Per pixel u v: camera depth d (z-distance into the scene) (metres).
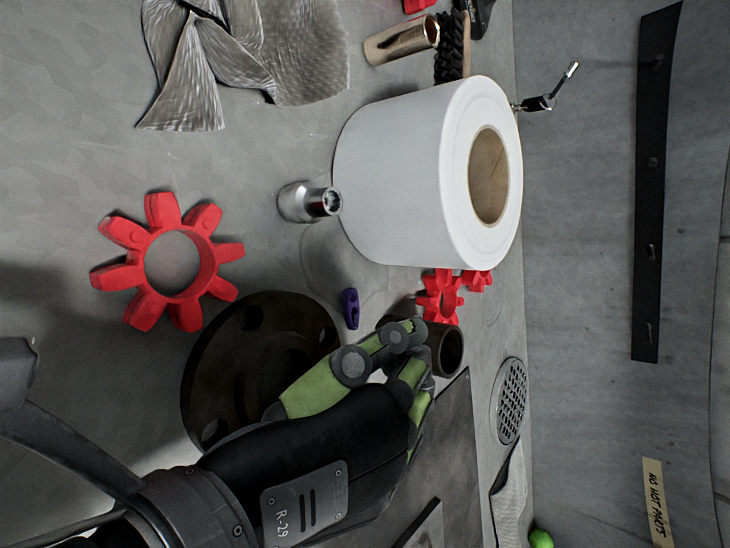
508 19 0.602
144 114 0.226
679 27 0.503
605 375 0.663
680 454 0.625
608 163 0.583
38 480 0.202
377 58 0.357
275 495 0.166
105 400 0.218
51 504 0.207
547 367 0.723
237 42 0.207
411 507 0.455
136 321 0.208
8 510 0.198
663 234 0.563
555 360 0.711
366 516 0.213
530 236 0.680
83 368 0.210
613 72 0.551
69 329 0.204
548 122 0.618
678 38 0.505
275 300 0.284
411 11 0.394
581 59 0.570
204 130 0.229
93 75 0.207
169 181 0.239
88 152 0.207
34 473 0.201
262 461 0.168
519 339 0.708
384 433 0.196
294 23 0.286
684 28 0.501
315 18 0.307
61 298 0.201
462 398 0.540
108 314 0.217
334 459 0.181
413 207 0.292
